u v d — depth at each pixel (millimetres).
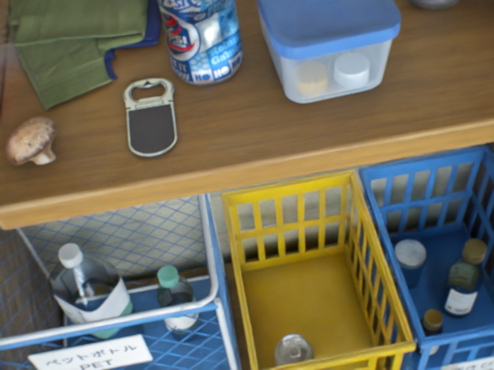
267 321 1372
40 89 617
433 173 1287
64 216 557
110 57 638
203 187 559
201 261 1501
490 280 1350
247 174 555
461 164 1382
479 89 581
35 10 672
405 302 1071
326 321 1362
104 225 1333
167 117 581
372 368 1083
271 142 559
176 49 579
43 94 612
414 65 606
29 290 1246
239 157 552
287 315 1377
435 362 1291
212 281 827
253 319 1377
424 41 625
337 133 560
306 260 1457
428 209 1495
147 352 874
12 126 595
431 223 1545
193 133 573
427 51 616
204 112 588
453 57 609
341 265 1442
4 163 567
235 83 608
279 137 562
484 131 565
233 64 601
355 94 588
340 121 569
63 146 574
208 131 573
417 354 1303
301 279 1428
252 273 1446
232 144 561
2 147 579
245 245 1480
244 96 597
